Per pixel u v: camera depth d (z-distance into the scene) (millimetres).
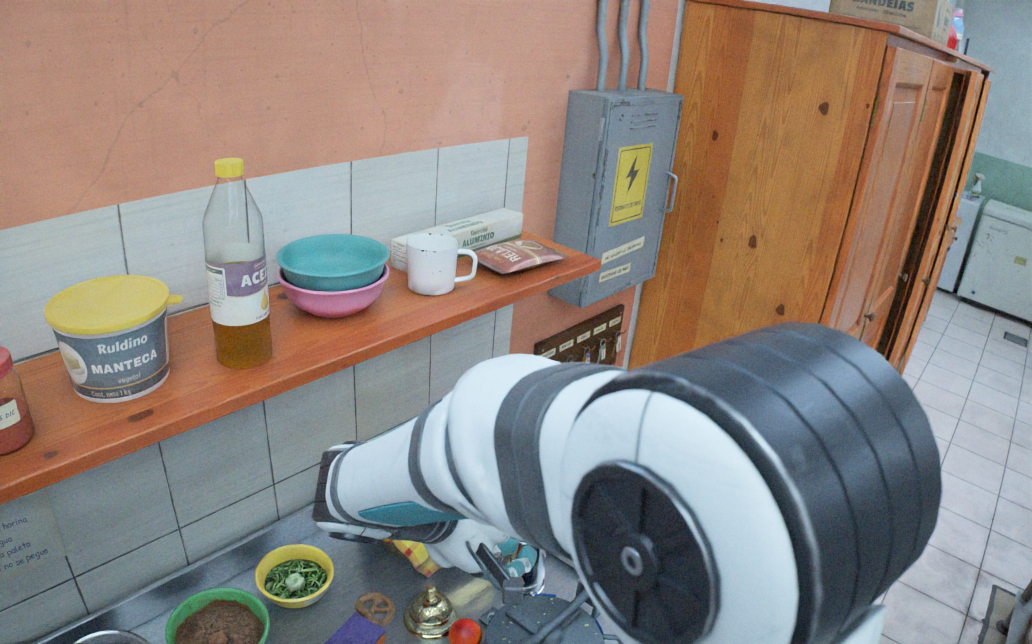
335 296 952
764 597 154
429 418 340
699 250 1917
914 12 1910
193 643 1012
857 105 1506
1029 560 2535
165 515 1075
